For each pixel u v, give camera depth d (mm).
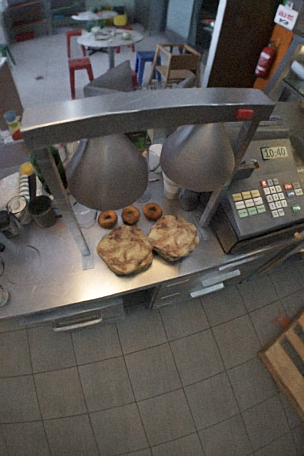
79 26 4798
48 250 724
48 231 760
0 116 1529
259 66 2405
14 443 937
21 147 849
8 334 1293
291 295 1533
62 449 964
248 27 2105
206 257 743
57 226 772
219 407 1145
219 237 769
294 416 1086
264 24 2078
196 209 841
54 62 3438
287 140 742
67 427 1041
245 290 1546
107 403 1140
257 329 1403
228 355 1315
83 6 4346
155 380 1227
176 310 1458
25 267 688
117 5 4562
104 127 324
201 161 416
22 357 1230
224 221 712
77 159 381
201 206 849
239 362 1291
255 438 1029
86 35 2269
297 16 556
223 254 751
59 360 1248
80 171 382
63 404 1112
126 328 1383
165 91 348
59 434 1012
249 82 2842
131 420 1095
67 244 740
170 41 4229
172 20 3821
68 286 668
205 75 2739
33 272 681
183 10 3394
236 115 366
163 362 1285
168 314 1443
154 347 1331
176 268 718
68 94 2784
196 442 1032
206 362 1291
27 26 4331
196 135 398
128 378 1225
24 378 1165
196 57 1969
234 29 2115
